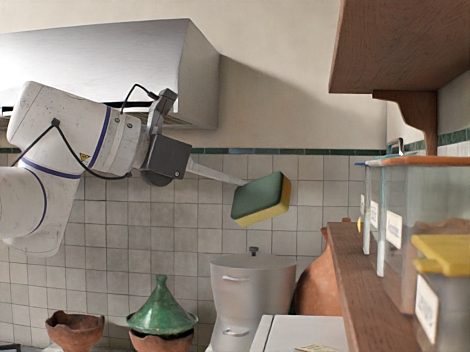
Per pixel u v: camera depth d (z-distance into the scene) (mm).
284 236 2135
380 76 1014
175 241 2202
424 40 706
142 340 1891
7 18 2323
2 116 1609
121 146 781
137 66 1544
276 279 1567
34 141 723
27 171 725
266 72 2144
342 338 1150
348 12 597
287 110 2133
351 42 745
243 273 1554
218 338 1619
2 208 627
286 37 2131
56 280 2286
